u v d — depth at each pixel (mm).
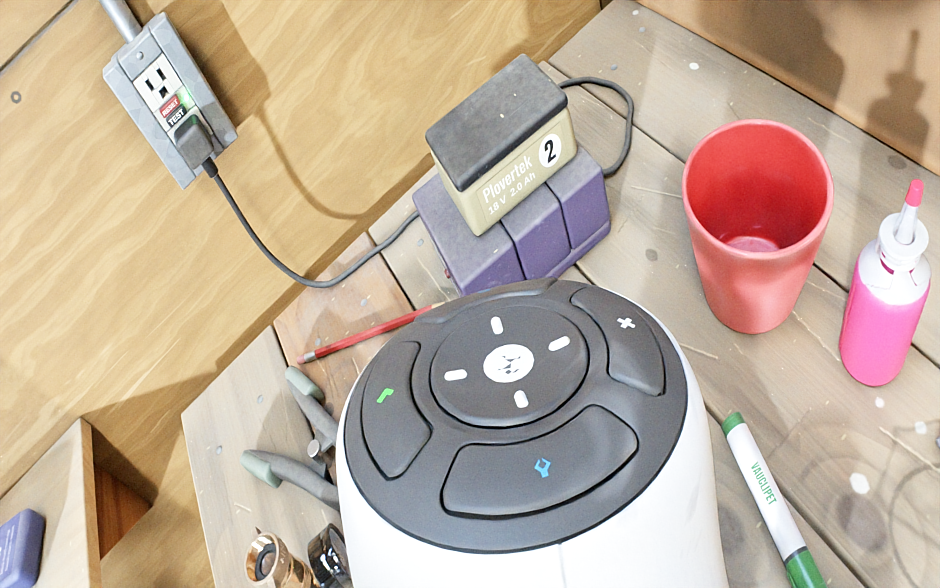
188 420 633
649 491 88
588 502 87
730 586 367
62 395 609
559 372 107
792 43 517
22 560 514
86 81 498
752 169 443
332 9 600
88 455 605
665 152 569
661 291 495
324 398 575
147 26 496
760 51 559
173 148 523
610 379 103
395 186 743
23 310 548
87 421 639
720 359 446
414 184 758
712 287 428
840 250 450
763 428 407
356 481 102
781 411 408
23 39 454
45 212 523
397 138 714
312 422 536
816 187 394
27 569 515
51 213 527
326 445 518
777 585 356
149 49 475
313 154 661
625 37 679
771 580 358
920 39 402
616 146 597
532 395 104
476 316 125
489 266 488
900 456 361
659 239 522
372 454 102
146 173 564
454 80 722
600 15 718
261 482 552
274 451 565
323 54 616
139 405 670
